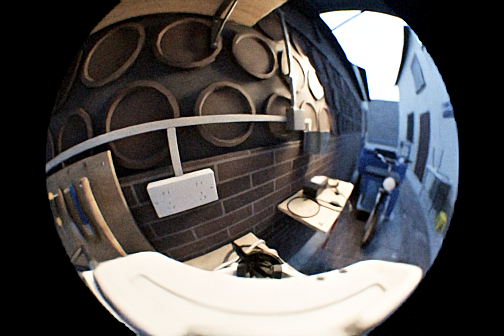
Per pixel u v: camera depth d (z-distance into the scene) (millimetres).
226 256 346
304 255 954
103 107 128
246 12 198
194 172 297
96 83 82
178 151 285
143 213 227
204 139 323
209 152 339
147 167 231
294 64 476
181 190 259
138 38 113
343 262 729
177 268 56
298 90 509
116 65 109
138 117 199
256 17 225
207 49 247
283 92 469
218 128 332
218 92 306
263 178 463
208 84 291
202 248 354
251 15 214
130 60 129
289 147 524
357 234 991
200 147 320
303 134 607
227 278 59
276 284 53
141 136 214
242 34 278
